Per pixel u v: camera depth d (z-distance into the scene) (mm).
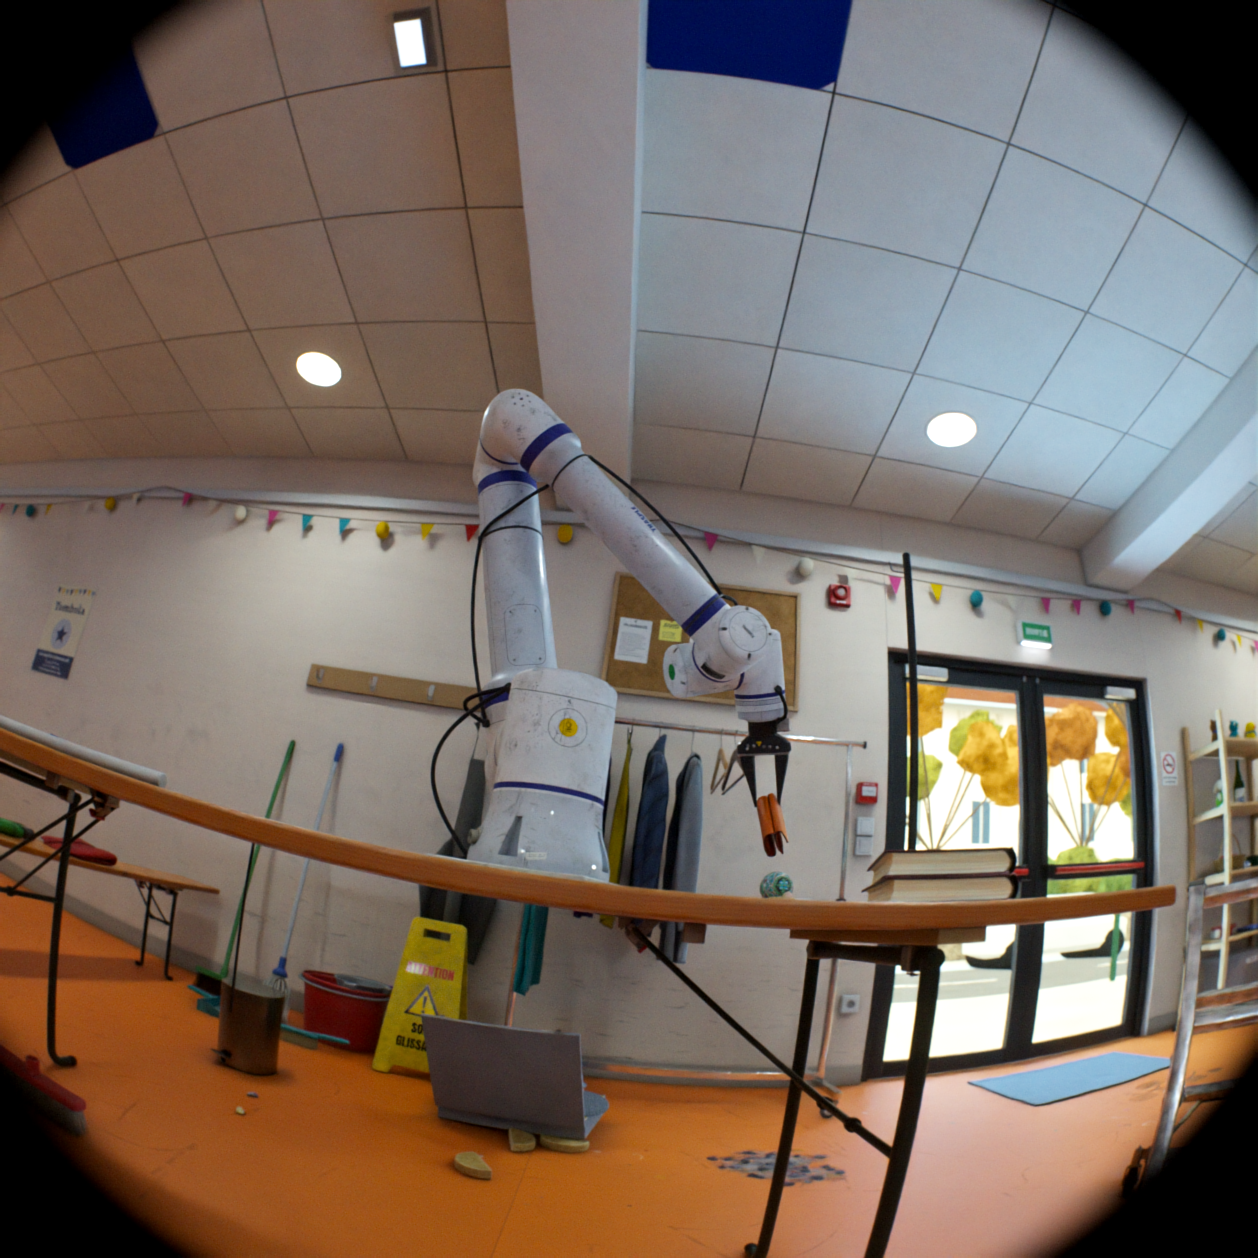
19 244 1950
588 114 1546
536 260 2090
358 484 3614
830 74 1459
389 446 3565
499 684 1161
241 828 604
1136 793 2977
